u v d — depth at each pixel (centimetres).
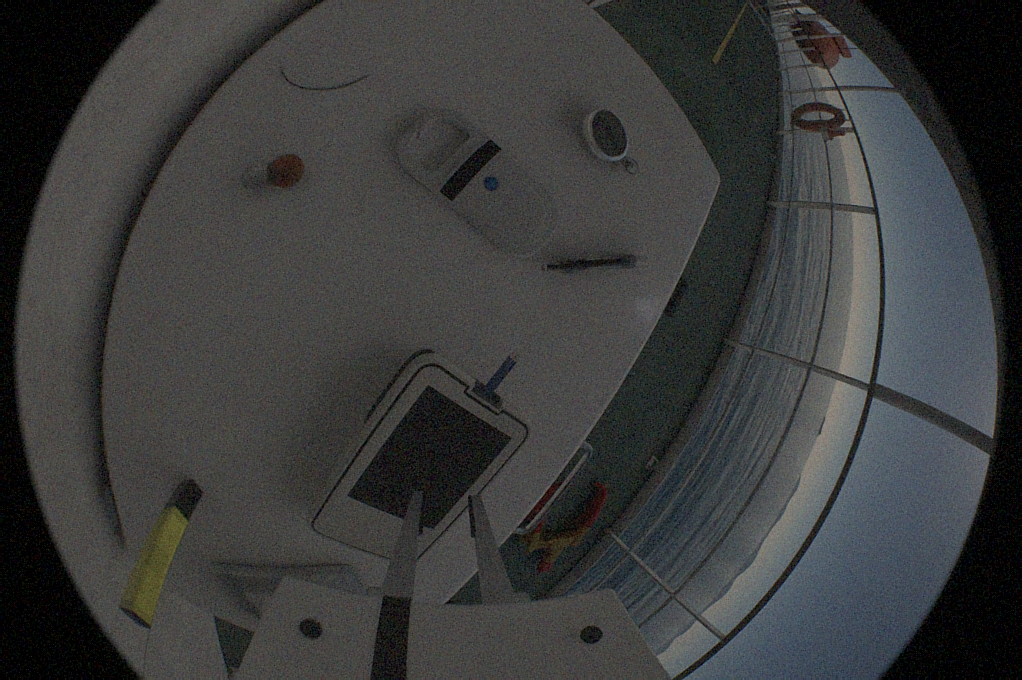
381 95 13.6
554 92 18.2
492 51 15.1
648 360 121.4
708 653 57.1
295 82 10.3
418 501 14.0
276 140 11.5
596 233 23.3
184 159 7.9
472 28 13.7
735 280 145.5
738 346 142.0
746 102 125.4
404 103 14.4
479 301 20.7
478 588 119.3
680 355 132.4
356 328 17.6
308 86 11.0
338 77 11.7
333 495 16.7
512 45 15.4
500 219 18.7
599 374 27.4
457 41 13.8
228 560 14.9
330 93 12.0
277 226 13.5
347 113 13.1
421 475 19.3
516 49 15.7
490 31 14.3
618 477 136.4
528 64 16.6
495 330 21.8
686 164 26.3
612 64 19.2
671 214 26.7
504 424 21.0
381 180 15.7
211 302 12.4
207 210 10.5
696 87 98.8
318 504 16.4
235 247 12.4
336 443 18.6
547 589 147.3
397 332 18.8
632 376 119.1
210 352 13.0
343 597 5.0
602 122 18.8
